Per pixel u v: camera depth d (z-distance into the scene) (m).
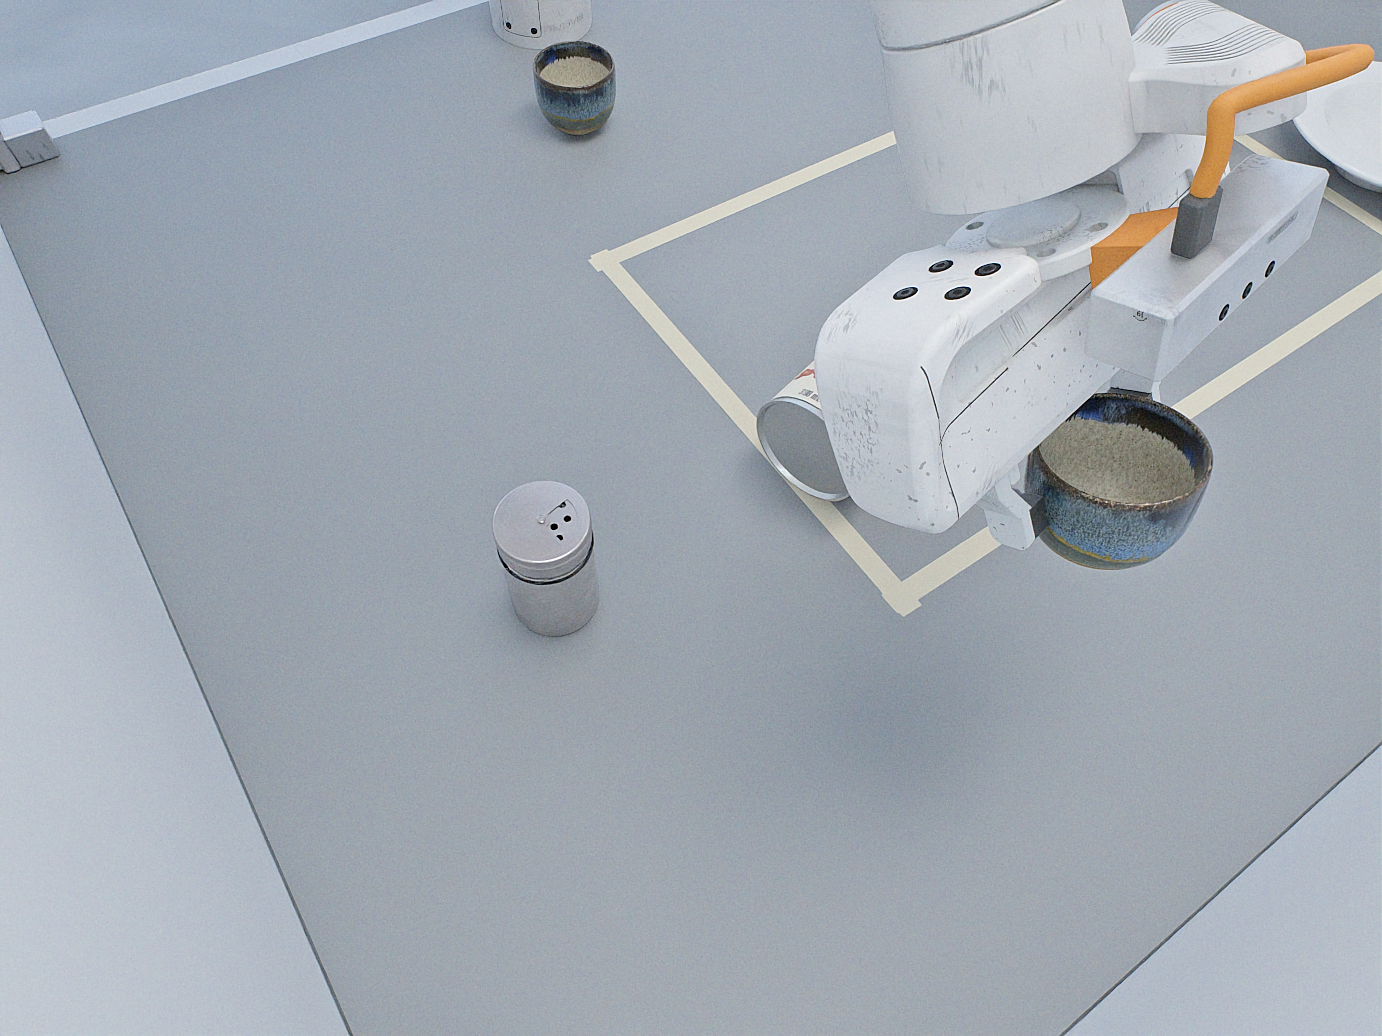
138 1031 0.237
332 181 0.743
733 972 0.446
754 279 0.698
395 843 0.473
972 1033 0.435
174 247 0.698
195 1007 0.279
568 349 0.655
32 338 0.591
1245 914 0.398
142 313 0.662
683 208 0.738
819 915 0.461
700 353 0.657
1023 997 0.444
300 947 0.428
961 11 0.266
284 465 0.595
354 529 0.571
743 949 0.451
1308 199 0.288
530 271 0.695
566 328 0.666
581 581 0.499
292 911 0.449
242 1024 0.308
